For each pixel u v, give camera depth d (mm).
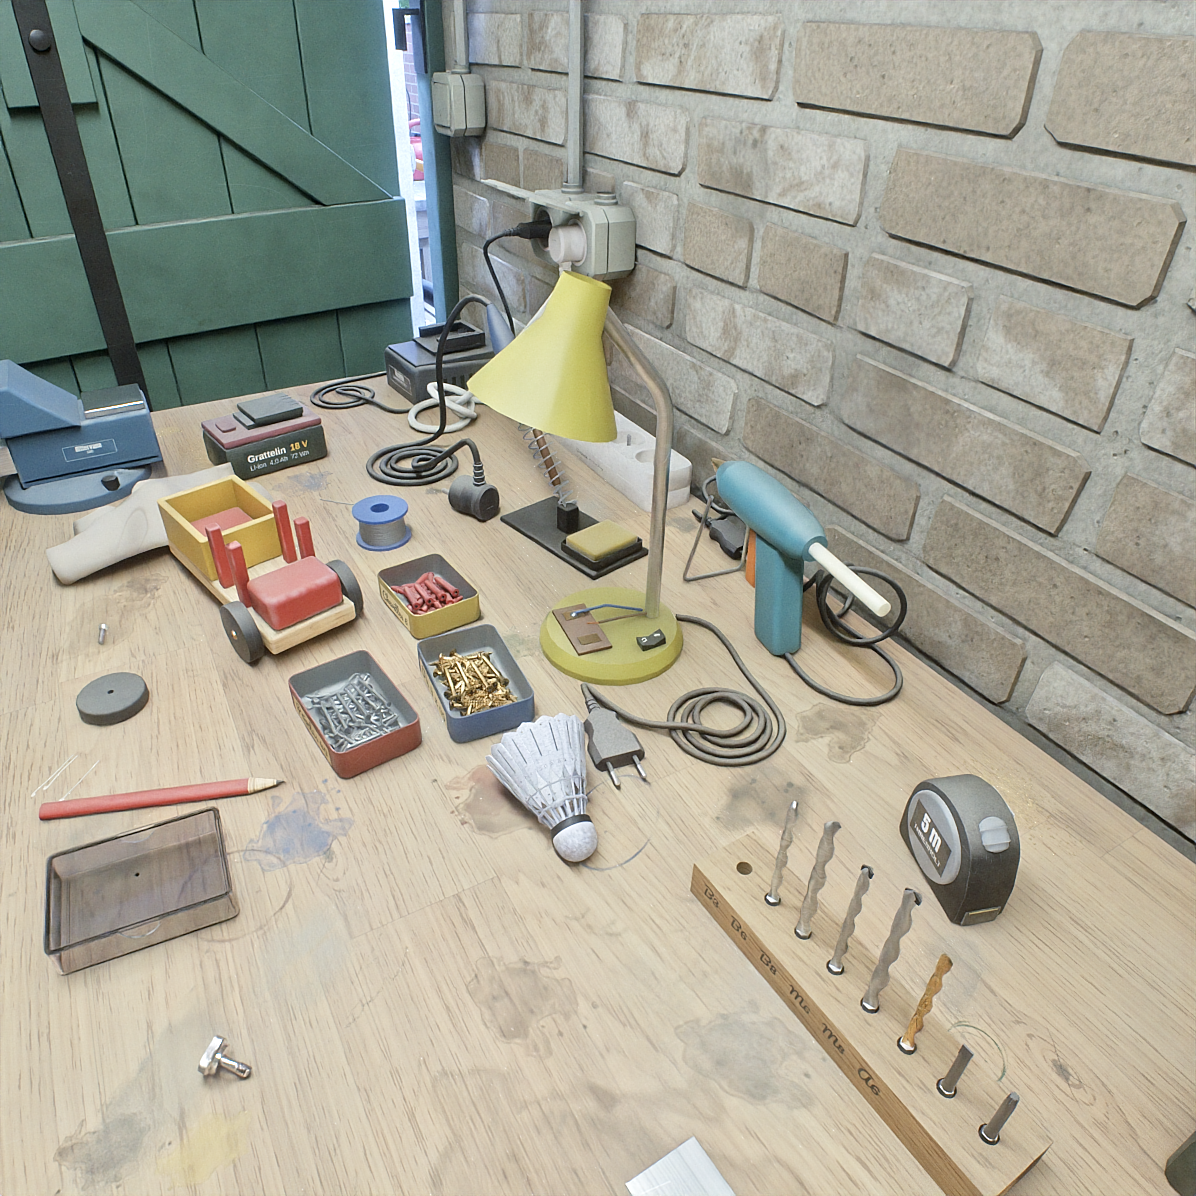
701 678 655
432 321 3607
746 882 471
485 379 528
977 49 509
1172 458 481
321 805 544
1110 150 460
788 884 471
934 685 653
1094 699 565
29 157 1022
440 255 1317
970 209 545
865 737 605
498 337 809
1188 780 520
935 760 587
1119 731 554
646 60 788
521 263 1138
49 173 1042
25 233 1057
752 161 707
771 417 777
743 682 652
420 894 491
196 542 678
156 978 443
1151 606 516
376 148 1255
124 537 742
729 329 795
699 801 553
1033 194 506
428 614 674
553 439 1006
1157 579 506
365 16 1159
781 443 774
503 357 529
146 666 652
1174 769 527
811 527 610
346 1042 419
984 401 581
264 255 1216
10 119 993
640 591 750
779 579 646
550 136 975
